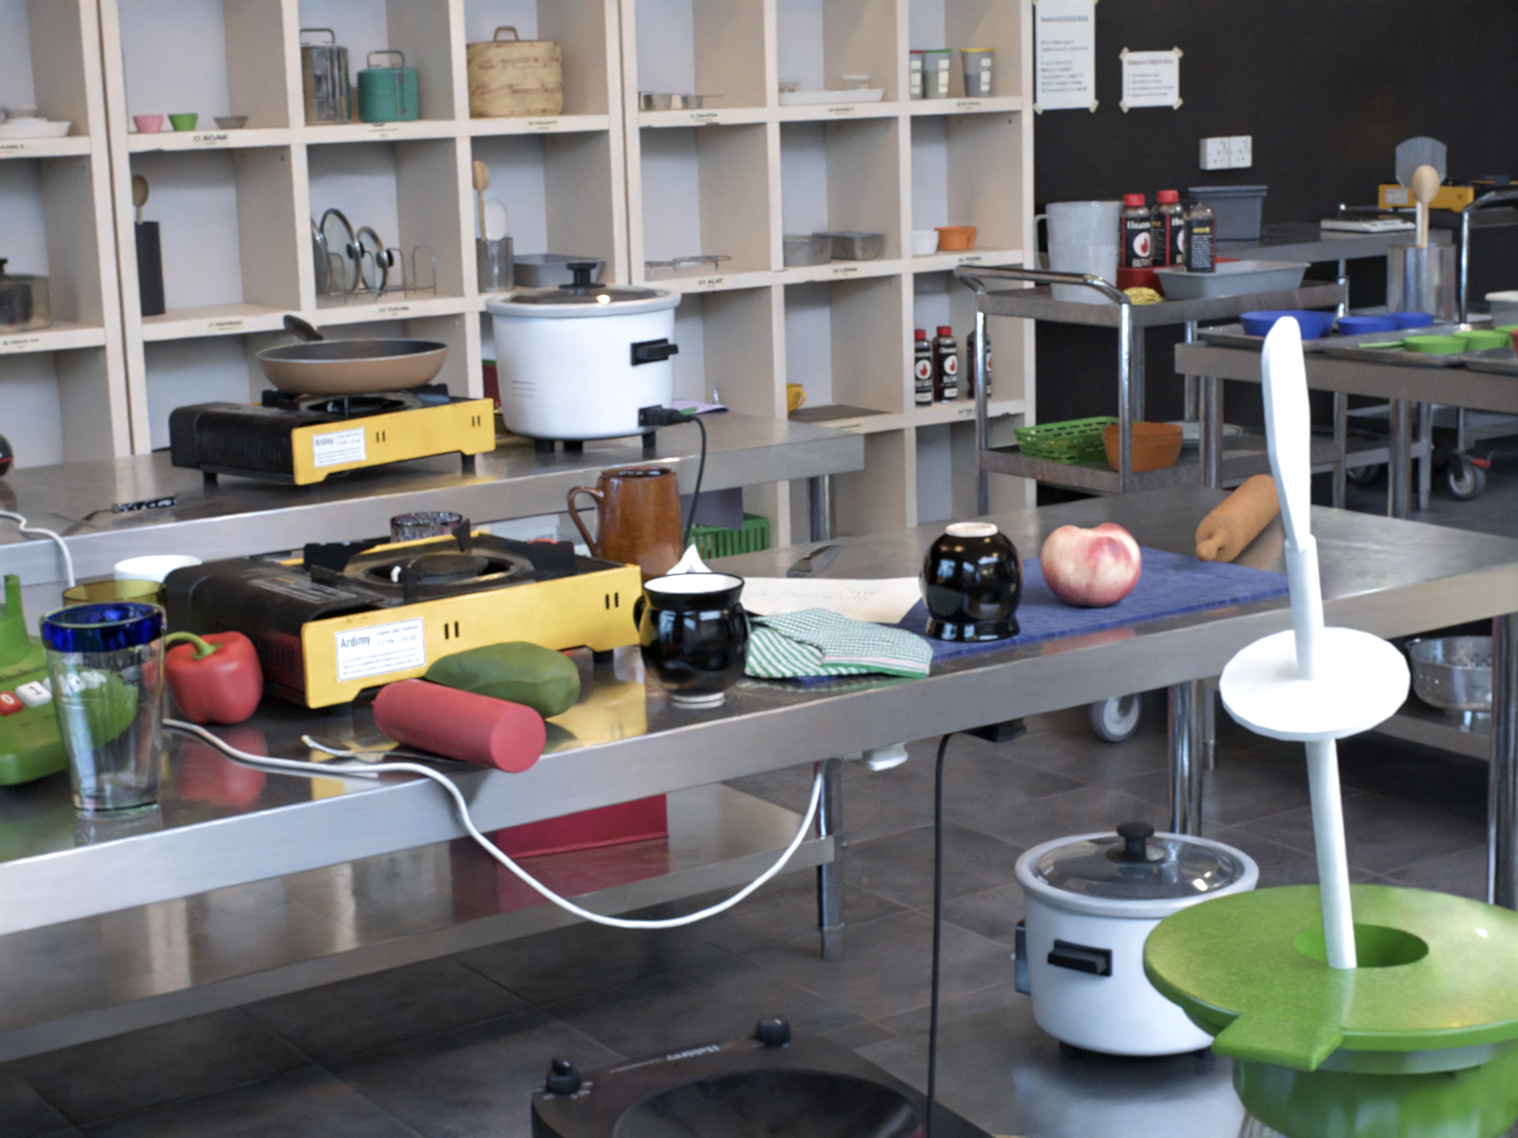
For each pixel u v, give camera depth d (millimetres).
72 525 3161
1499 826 2795
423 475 3465
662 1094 2647
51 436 5707
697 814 3967
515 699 2134
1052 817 4582
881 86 6536
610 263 6104
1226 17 7514
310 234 5643
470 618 2233
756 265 6393
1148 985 2870
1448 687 4350
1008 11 6706
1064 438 5161
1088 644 2372
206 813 1916
